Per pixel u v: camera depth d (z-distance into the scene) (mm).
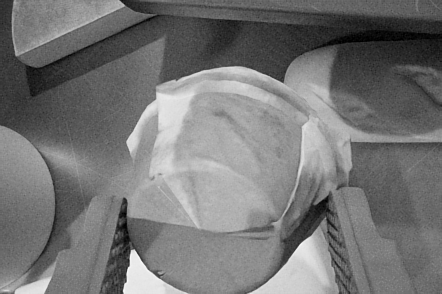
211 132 214
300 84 378
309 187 222
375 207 394
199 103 228
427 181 390
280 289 321
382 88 361
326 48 383
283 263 218
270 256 213
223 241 214
